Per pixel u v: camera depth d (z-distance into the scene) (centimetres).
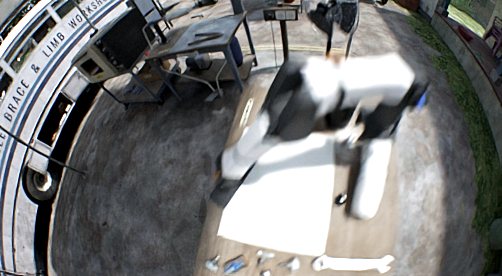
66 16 141.0
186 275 114.4
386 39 187.2
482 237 54.5
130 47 134.7
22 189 111.7
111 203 158.6
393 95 22.8
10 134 62.2
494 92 74.2
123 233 139.7
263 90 74.3
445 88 134.3
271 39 221.3
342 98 22.6
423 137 121.2
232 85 192.5
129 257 127.1
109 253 131.2
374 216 44.5
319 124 62.0
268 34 229.0
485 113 100.7
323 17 76.0
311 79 21.4
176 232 132.6
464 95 121.3
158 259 123.5
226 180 45.5
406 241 91.3
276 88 26.3
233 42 148.7
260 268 43.4
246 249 48.6
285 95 27.1
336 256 42.3
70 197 181.1
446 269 63.7
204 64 180.5
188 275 114.2
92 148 211.4
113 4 237.6
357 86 21.1
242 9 131.1
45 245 150.2
